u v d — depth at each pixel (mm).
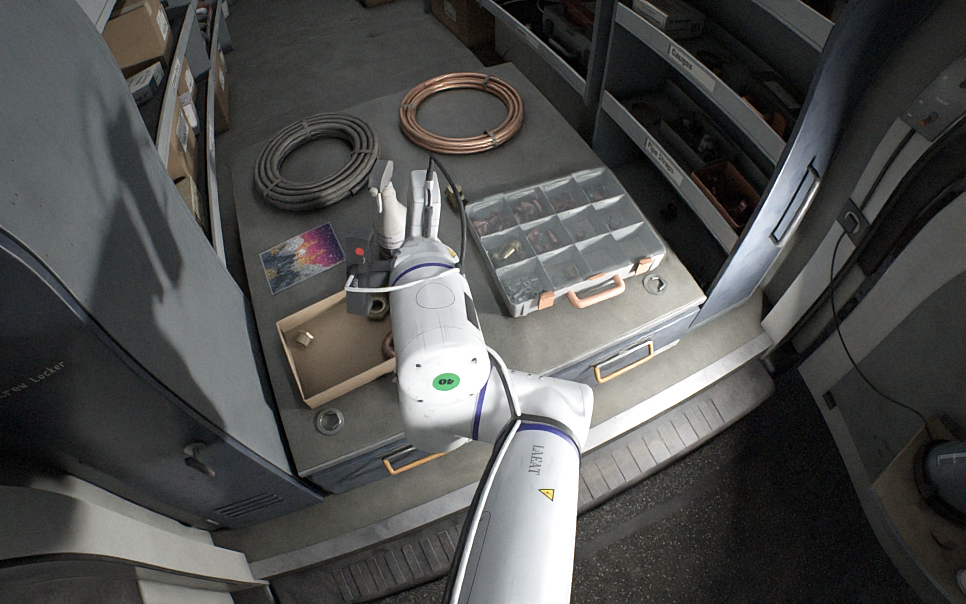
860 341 1057
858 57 567
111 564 558
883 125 746
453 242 1253
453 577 326
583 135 1728
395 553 1194
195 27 1290
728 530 1605
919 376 837
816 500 1613
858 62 579
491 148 1407
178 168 1100
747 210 1088
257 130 1871
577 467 533
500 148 1417
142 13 826
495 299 1172
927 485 678
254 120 1909
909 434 896
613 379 1327
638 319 1141
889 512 696
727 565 1535
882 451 1009
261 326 1147
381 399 1058
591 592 1533
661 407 1281
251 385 963
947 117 573
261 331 1140
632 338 1145
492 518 428
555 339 1121
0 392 362
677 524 1637
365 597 1134
